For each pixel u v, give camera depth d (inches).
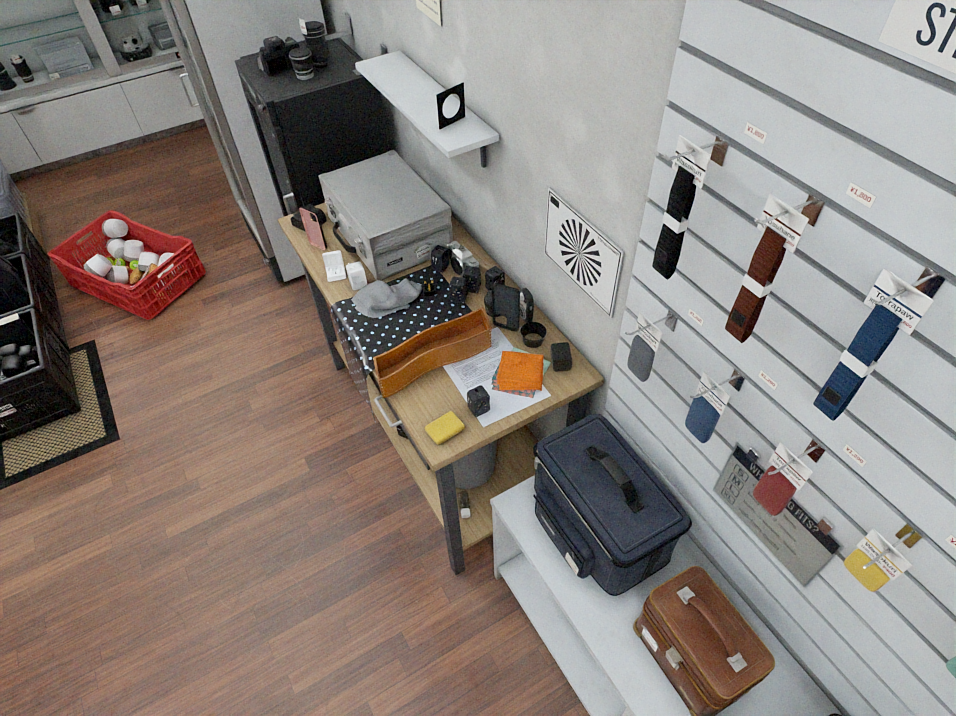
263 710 77.68
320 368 112.98
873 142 32.51
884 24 29.43
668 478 65.01
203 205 145.82
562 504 62.59
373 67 78.45
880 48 30.01
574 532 61.51
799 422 45.40
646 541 56.82
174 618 85.22
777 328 43.09
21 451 103.14
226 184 151.02
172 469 100.33
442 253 79.16
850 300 37.15
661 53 43.40
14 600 87.41
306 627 83.97
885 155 32.16
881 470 40.25
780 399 45.63
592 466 61.86
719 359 49.77
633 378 62.43
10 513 96.12
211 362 114.67
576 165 57.78
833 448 43.07
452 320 71.30
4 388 98.36
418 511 94.39
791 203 37.98
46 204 148.00
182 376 112.73
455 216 88.63
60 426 106.16
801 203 37.37
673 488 64.38
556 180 61.79
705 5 37.56
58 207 147.08
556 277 69.95
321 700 78.22
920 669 44.34
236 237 137.83
